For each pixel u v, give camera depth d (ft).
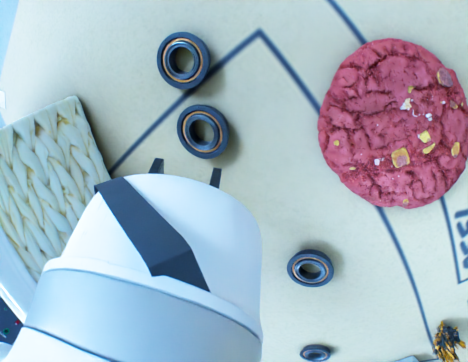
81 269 0.198
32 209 0.539
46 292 0.185
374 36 0.392
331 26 0.414
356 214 0.563
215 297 0.216
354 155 0.462
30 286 0.469
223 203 0.345
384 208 0.532
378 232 0.561
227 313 0.214
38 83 0.741
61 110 0.624
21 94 0.809
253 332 0.235
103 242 0.268
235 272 0.288
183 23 0.503
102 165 0.745
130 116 0.659
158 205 0.310
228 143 0.597
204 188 0.352
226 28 0.482
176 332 0.178
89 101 0.687
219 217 0.325
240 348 0.205
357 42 0.410
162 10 0.502
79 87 0.678
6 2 0.638
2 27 0.702
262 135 0.561
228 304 0.221
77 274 0.194
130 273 0.199
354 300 0.677
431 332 0.634
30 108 0.816
